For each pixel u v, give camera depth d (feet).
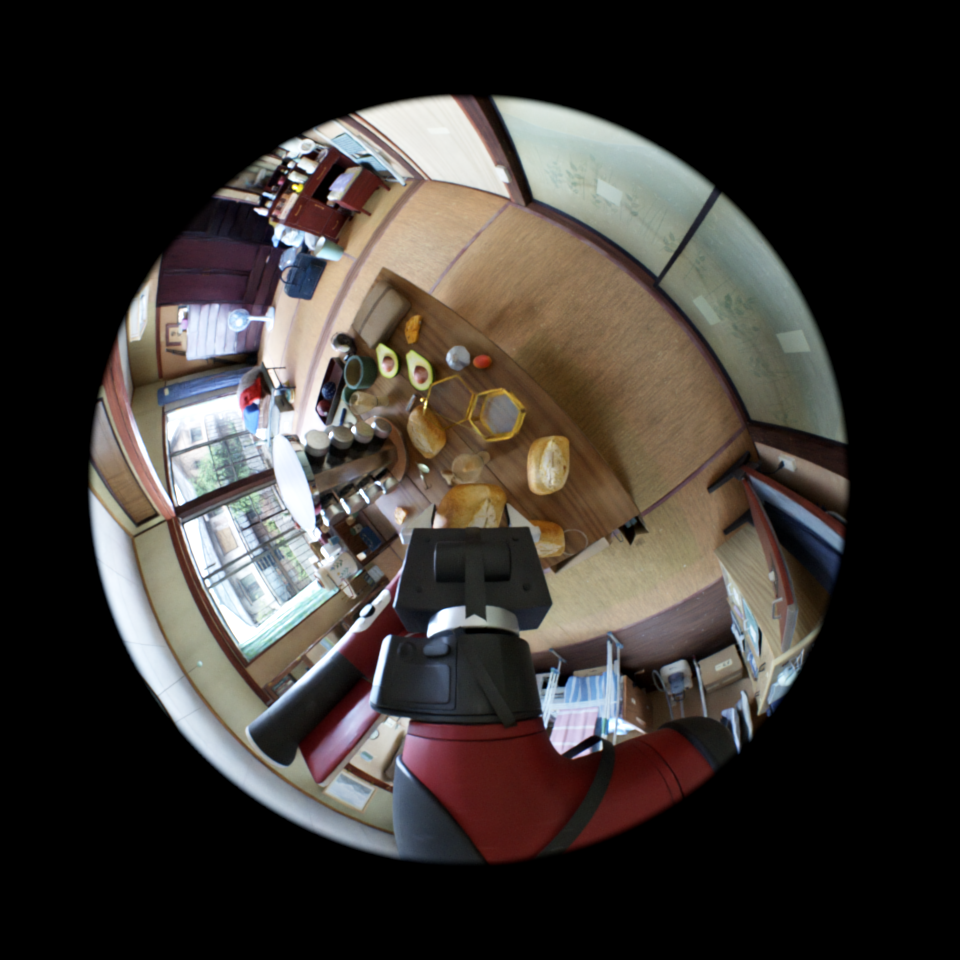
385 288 1.290
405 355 1.554
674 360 2.133
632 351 2.414
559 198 1.478
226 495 5.302
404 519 2.161
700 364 1.921
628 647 3.959
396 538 5.941
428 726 0.215
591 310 2.455
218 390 6.058
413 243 3.017
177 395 3.974
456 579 0.509
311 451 1.073
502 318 3.074
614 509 1.271
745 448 1.833
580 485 1.331
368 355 1.706
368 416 1.931
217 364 6.343
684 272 1.110
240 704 1.986
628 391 2.656
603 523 1.332
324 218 2.581
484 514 0.825
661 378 2.337
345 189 1.826
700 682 2.324
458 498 0.809
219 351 5.415
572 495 1.375
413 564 0.558
